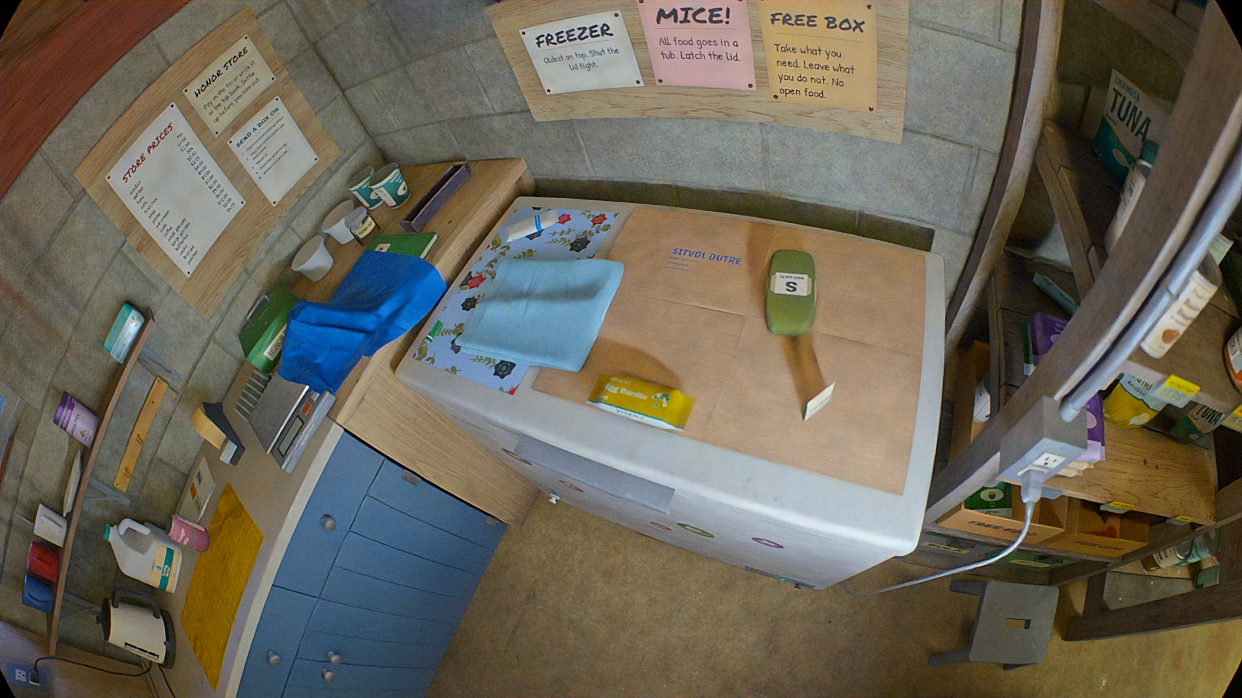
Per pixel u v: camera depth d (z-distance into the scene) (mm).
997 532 635
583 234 901
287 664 662
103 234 506
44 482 355
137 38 380
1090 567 581
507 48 754
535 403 723
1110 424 403
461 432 1146
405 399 955
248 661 562
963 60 429
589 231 911
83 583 416
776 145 765
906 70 484
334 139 1107
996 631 706
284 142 926
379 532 931
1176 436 305
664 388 632
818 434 571
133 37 367
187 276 765
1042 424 300
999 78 411
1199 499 227
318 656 751
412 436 992
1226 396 119
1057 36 248
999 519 587
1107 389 431
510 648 1266
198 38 553
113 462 594
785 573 1001
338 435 771
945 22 397
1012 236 619
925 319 613
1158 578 479
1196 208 84
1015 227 600
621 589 1306
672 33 618
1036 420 315
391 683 985
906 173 667
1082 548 517
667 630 1199
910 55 480
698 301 741
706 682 1077
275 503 694
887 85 524
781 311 648
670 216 869
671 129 838
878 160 679
